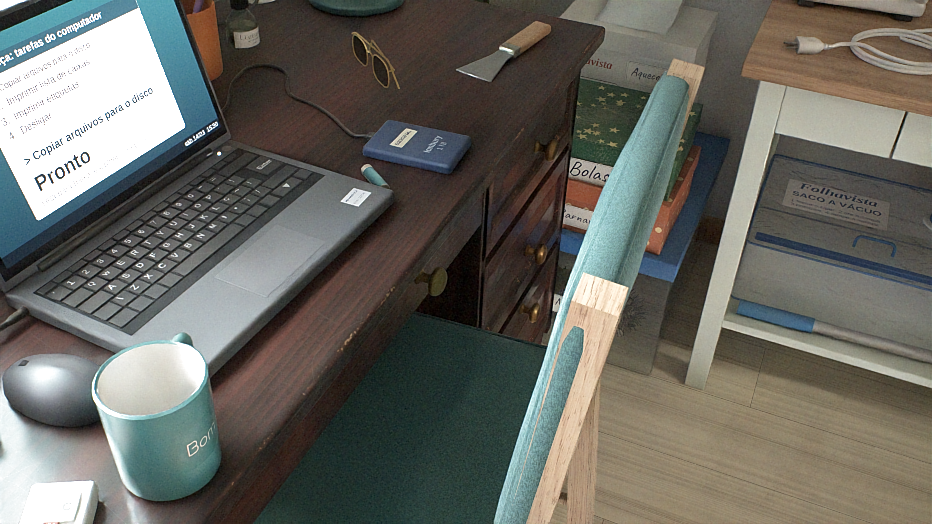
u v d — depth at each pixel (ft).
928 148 4.593
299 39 4.447
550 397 2.241
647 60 5.926
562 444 2.327
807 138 4.835
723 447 5.683
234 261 2.924
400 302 3.315
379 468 3.475
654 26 5.975
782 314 5.606
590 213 5.629
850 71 4.597
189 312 2.721
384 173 3.493
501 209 4.268
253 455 2.379
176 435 2.115
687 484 5.442
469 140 3.634
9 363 2.612
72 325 2.671
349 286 2.942
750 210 5.189
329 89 4.034
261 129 3.733
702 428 5.805
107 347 2.640
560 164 5.007
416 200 3.352
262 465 2.420
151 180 3.208
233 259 2.934
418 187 3.422
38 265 2.836
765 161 4.987
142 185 3.175
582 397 2.207
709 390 6.078
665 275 5.587
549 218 5.129
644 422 5.831
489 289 4.436
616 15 6.099
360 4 4.672
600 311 2.035
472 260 4.124
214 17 3.949
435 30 4.584
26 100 2.766
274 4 4.790
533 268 5.087
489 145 3.687
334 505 3.296
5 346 2.667
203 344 2.613
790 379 6.185
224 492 2.283
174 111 3.275
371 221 3.190
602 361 2.118
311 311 2.838
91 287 2.791
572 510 4.465
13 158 2.742
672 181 5.362
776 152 6.800
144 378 2.295
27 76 2.763
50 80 2.832
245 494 2.591
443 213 3.290
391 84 4.092
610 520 5.218
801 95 4.720
